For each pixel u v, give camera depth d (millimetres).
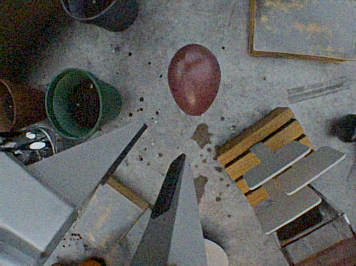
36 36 238
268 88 217
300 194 148
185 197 62
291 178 143
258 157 169
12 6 180
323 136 218
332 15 172
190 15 214
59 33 239
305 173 135
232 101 226
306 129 220
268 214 155
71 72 185
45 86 257
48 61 249
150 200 266
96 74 243
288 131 191
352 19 169
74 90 216
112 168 56
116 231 260
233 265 271
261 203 245
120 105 238
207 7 209
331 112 211
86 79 209
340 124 200
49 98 187
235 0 203
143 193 266
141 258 51
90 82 202
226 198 250
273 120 191
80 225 268
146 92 238
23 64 256
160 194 71
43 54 248
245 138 200
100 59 238
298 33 181
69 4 171
